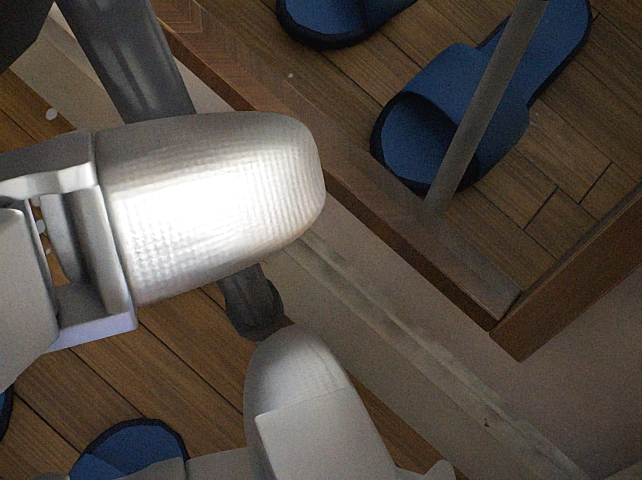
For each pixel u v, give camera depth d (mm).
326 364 205
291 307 1271
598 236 819
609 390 1013
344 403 194
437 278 1001
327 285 1178
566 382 1049
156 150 211
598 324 955
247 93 1001
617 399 1014
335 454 184
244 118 217
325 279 1176
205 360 1270
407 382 1214
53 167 207
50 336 209
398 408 1273
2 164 212
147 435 1212
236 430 1256
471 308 999
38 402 1232
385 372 1232
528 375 1084
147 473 241
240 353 1277
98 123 1265
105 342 1258
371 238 1096
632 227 788
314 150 219
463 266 992
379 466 180
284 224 217
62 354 1248
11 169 210
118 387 1248
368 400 1286
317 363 206
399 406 1268
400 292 1132
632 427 1030
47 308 208
